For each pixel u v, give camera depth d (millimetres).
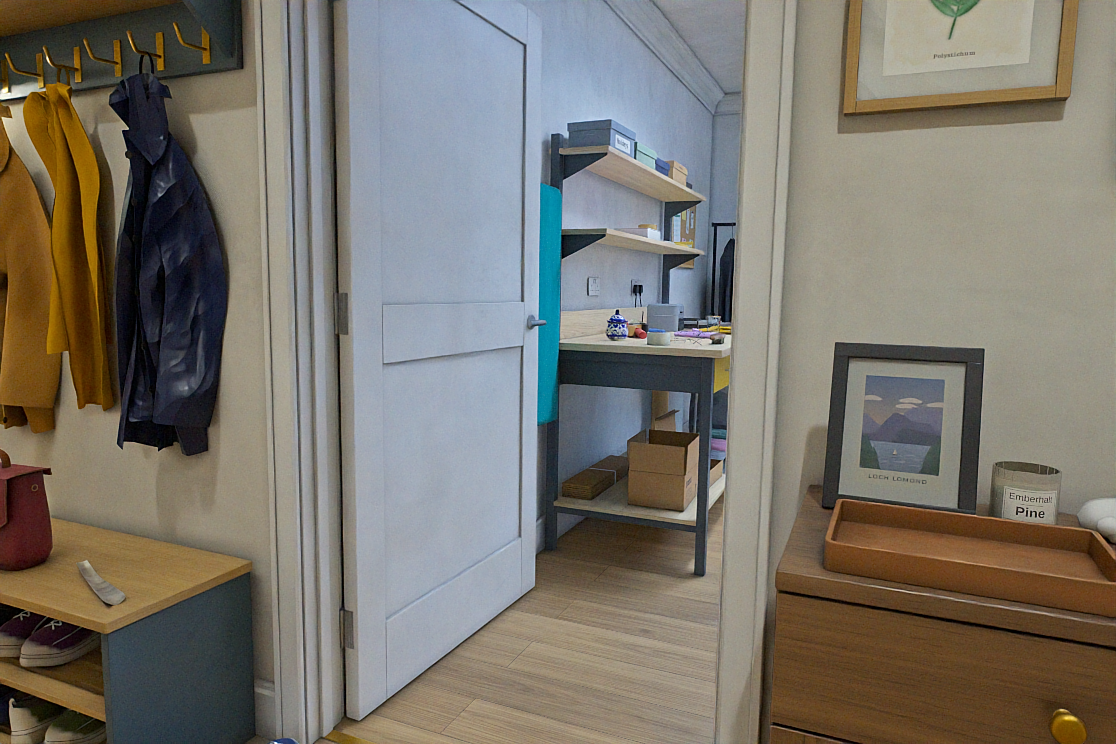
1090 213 1060
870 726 829
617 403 4013
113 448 1969
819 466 1246
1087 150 1055
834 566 844
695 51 4581
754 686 1302
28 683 1602
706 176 5617
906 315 1170
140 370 1752
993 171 1103
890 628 810
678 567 2989
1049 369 1100
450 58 2075
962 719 790
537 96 2528
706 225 5718
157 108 1672
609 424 3914
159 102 1662
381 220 1854
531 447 2657
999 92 1070
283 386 1681
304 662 1767
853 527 990
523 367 2565
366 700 1905
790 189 1220
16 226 1971
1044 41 1049
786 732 868
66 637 1689
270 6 1588
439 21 2018
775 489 1279
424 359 2056
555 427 3094
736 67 4894
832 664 839
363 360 1810
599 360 2988
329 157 1731
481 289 2302
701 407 2833
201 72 1693
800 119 1204
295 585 1727
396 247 1914
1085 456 1092
